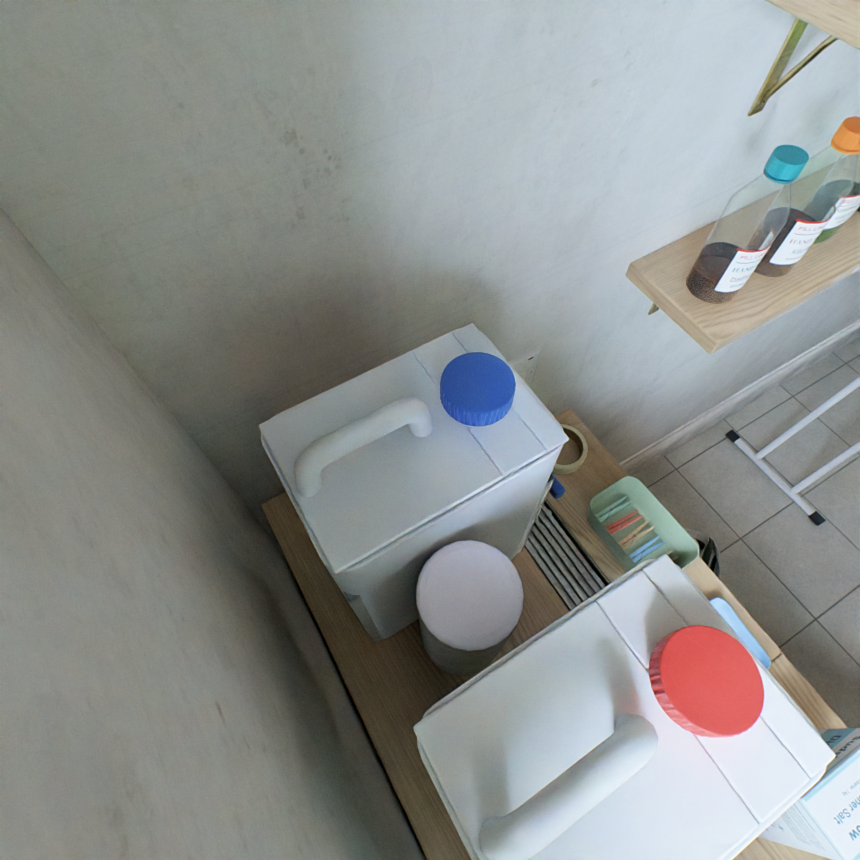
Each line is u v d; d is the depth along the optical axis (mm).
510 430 375
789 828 615
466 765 278
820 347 2021
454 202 504
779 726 287
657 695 287
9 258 283
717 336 702
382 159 428
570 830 265
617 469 962
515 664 301
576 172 564
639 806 270
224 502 549
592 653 304
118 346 430
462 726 286
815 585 1757
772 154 582
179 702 203
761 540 1830
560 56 446
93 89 301
